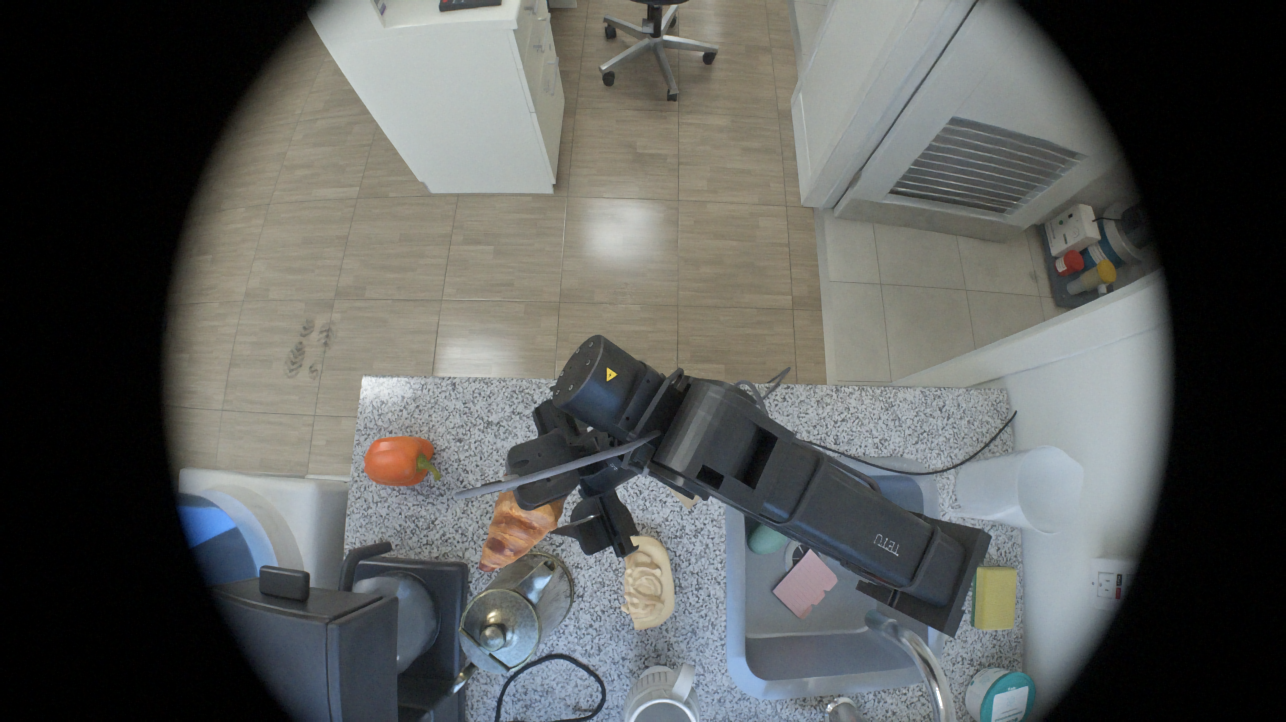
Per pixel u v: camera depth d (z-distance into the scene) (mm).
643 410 310
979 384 809
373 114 1285
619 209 1749
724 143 1846
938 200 1774
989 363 768
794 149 1861
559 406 310
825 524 291
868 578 386
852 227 1793
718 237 1747
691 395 295
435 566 582
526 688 583
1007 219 1651
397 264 1650
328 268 1631
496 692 579
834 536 291
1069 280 1765
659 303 1673
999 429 703
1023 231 1854
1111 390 528
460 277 1652
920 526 311
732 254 1734
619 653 601
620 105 1861
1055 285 1759
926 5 916
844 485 297
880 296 1732
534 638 446
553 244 1701
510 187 1704
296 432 1490
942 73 1061
